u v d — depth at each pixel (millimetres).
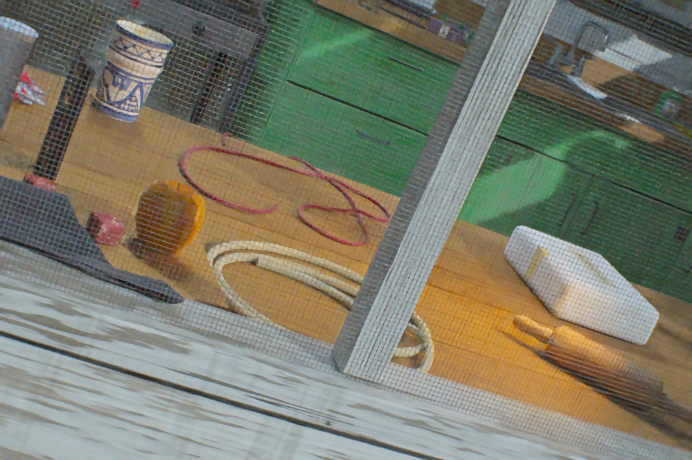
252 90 4166
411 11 4276
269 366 1017
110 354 981
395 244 1036
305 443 1067
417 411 1062
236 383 1014
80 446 1022
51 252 1015
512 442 1094
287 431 1059
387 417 1057
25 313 953
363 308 1056
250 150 1803
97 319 968
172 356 993
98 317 968
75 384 1001
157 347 988
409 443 1071
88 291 999
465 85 1004
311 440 1067
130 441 1030
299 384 1027
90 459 1028
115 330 975
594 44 4701
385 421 1058
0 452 1008
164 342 988
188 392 1026
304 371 1037
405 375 1125
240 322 1077
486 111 1004
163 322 1006
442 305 1504
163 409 1026
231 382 1013
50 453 1018
